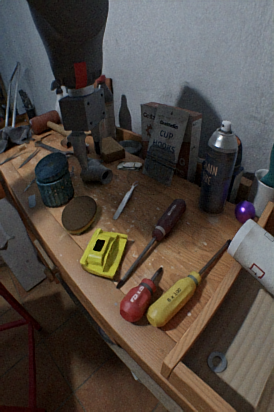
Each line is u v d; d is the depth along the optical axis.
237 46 0.389
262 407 0.122
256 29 0.347
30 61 1.181
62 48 0.276
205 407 0.150
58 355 0.923
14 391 0.786
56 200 0.427
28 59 1.191
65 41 0.262
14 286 1.213
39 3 0.205
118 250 0.341
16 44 1.227
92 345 0.974
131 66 0.634
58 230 0.388
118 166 0.547
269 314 0.246
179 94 0.566
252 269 0.209
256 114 0.438
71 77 0.315
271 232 0.334
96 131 0.464
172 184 0.489
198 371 0.205
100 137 0.475
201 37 0.431
